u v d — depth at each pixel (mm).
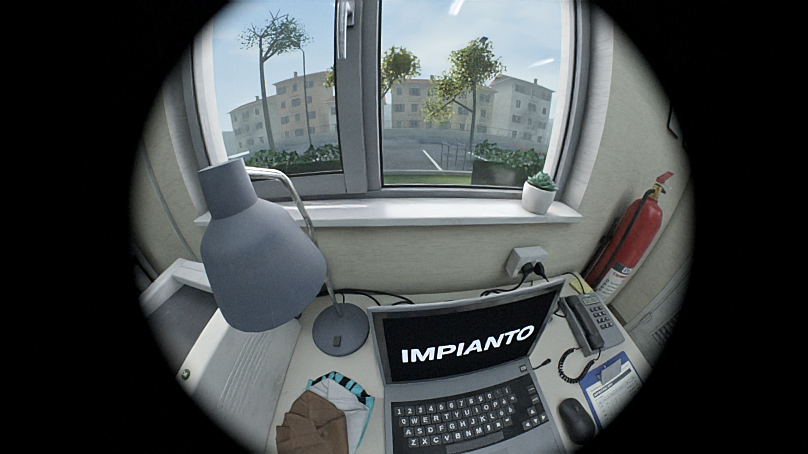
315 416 186
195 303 202
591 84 267
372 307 209
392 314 212
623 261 365
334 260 437
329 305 451
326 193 396
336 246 413
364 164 370
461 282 508
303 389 234
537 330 260
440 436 180
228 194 97
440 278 491
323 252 422
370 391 265
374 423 208
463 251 442
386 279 481
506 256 465
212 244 90
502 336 249
